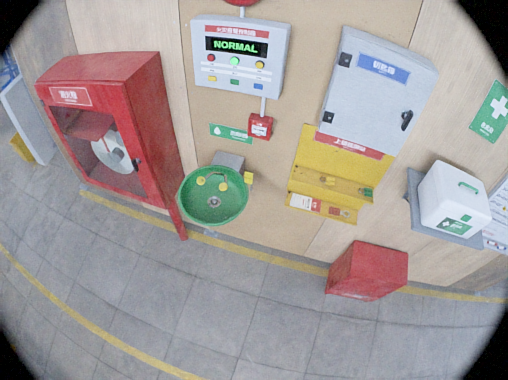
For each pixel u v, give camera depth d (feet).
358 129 2.486
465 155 2.433
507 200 2.467
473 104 1.870
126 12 2.280
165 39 2.569
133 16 2.327
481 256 3.926
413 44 1.761
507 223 2.796
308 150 3.407
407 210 3.709
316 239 5.359
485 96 1.696
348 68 1.982
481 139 2.124
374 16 1.717
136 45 2.702
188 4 2.132
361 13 1.748
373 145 2.576
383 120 2.277
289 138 3.372
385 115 2.221
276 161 3.813
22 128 4.275
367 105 2.217
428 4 1.333
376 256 4.652
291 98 2.852
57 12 2.225
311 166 3.635
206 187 3.870
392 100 2.057
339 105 2.339
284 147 3.534
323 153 3.361
